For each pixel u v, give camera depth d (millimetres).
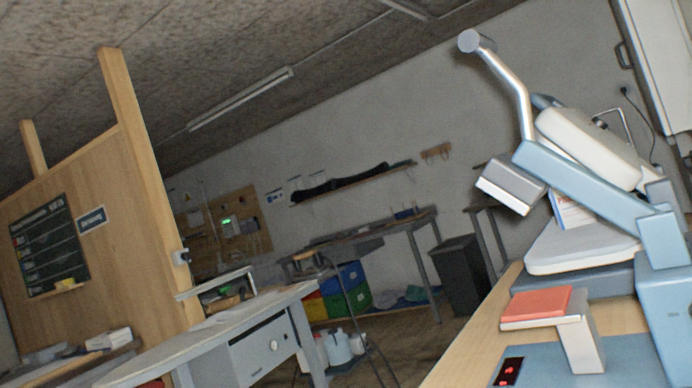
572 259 802
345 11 2785
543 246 921
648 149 3447
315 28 2893
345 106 4762
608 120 3555
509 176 604
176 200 6389
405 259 4652
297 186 5239
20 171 3861
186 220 6315
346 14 2834
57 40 2075
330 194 5019
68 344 2864
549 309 607
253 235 5596
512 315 629
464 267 3766
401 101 4429
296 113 5055
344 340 2400
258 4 2349
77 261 2640
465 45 609
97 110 3067
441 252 3832
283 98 4274
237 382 1809
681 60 1235
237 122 4603
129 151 2254
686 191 3350
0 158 3382
